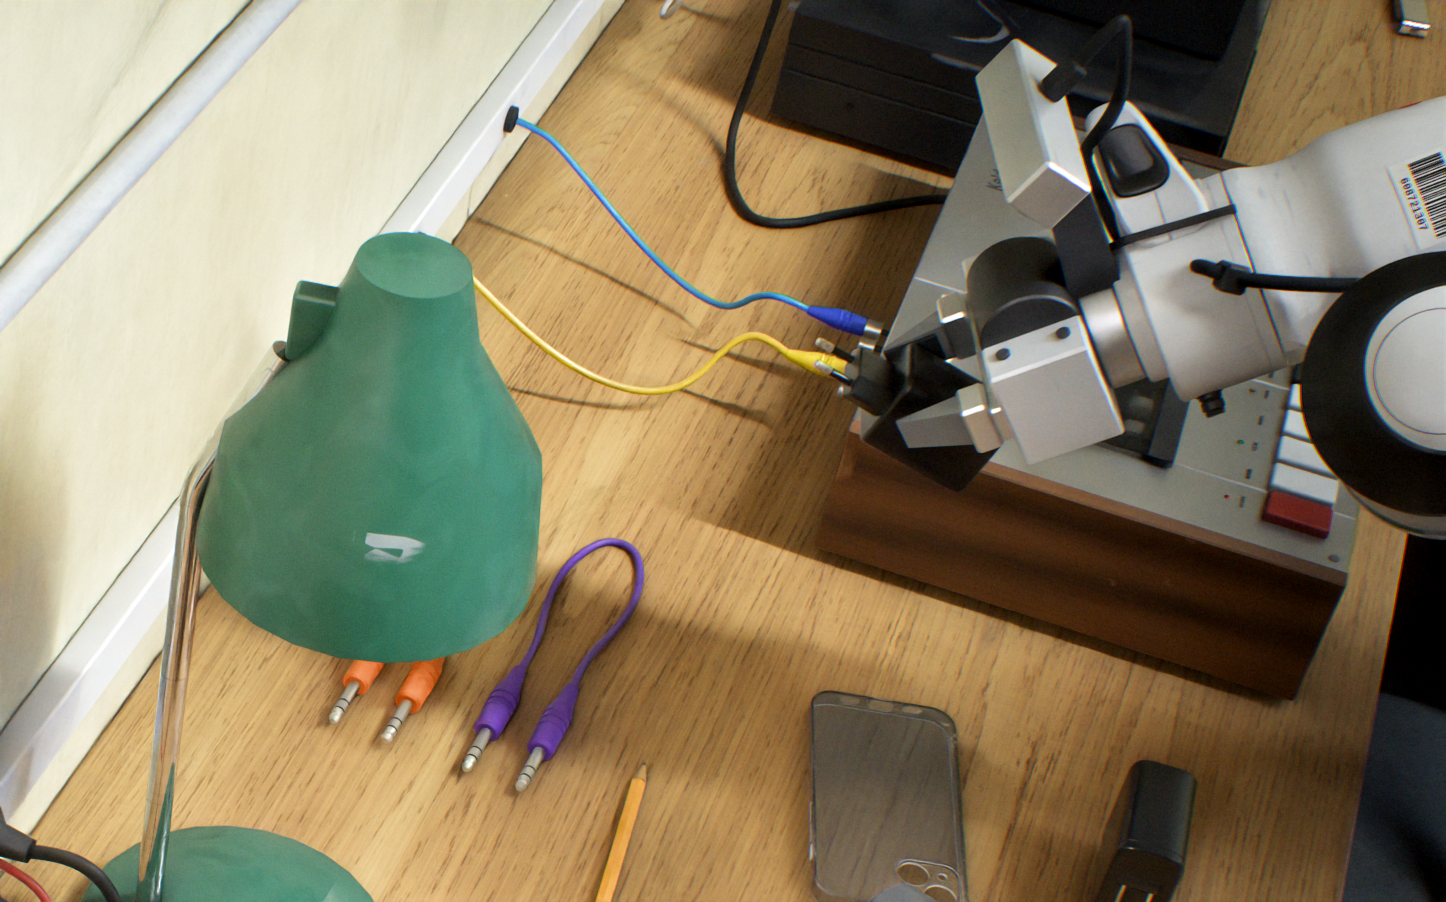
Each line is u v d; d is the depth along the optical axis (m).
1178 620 1.505
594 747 1.434
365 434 1.056
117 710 1.423
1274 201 1.199
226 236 1.326
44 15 1.028
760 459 1.632
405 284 1.041
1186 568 1.484
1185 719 1.501
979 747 1.466
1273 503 1.495
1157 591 1.499
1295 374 1.590
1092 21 1.893
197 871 1.304
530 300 1.727
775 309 1.749
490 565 1.084
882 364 1.292
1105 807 1.443
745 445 1.640
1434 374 1.083
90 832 1.351
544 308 1.722
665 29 1.998
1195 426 1.551
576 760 1.426
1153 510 1.489
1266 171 1.214
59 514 1.234
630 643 1.498
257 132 1.317
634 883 1.365
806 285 1.773
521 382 1.662
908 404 1.272
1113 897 1.354
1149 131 1.218
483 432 1.069
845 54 1.864
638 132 1.889
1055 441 1.251
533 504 1.095
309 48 1.349
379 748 1.416
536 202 1.811
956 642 1.528
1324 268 1.190
